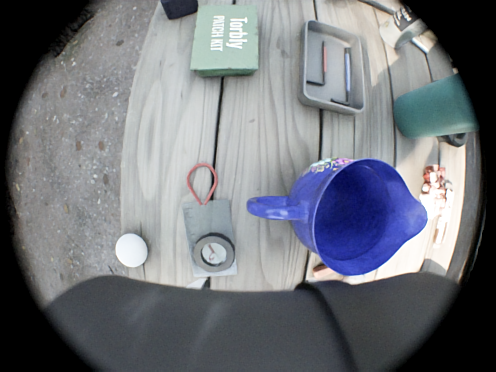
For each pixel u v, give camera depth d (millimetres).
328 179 145
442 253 285
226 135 255
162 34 240
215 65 220
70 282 1048
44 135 969
